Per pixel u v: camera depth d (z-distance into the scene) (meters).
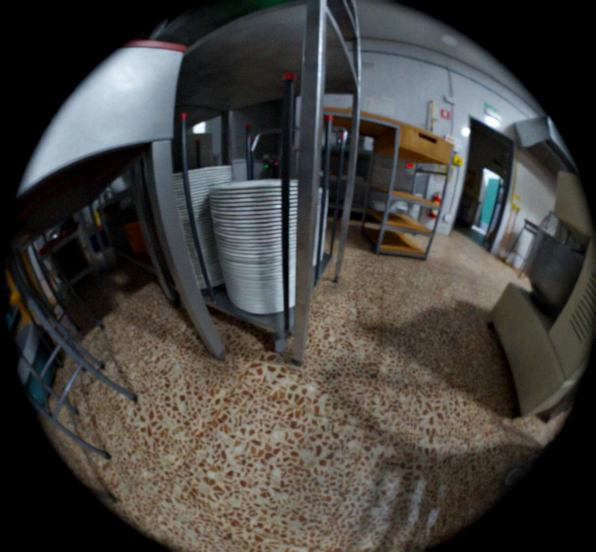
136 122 0.110
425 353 0.555
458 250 1.599
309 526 0.127
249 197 0.326
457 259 1.358
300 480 0.247
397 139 0.758
